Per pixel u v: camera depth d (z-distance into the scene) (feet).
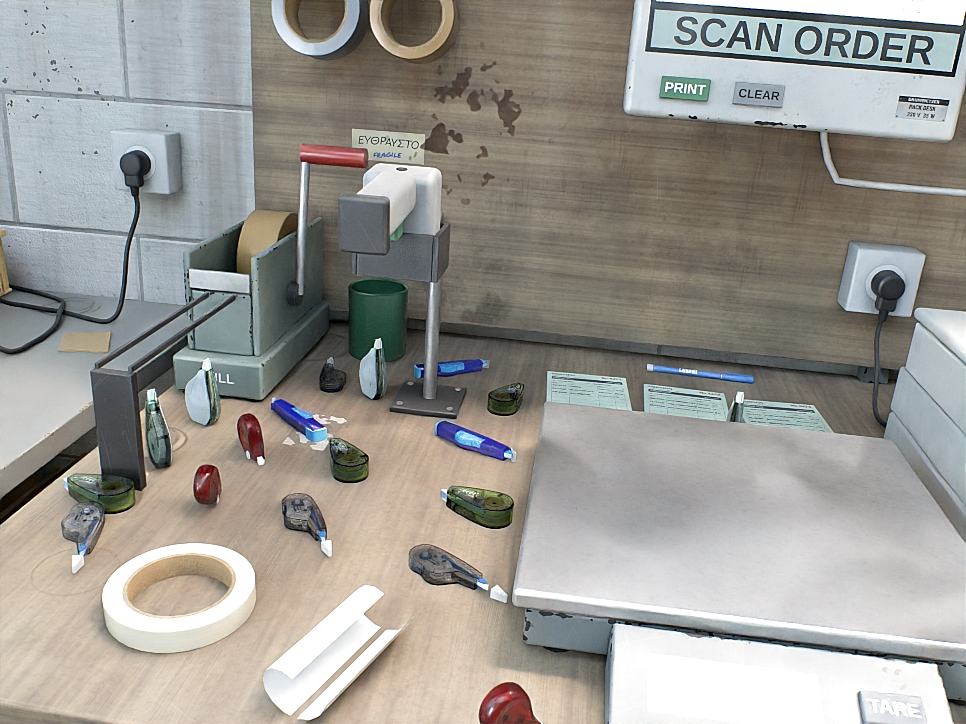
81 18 3.850
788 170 3.532
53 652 1.900
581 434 2.693
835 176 3.468
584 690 1.909
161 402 3.175
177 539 2.353
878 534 2.235
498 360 3.821
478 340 4.052
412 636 2.044
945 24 2.672
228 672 1.885
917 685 1.780
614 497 2.333
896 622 1.883
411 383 3.425
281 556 2.314
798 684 1.780
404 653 1.985
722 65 2.807
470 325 4.125
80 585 2.132
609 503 2.300
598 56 3.475
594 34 3.448
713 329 3.810
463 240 3.818
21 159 4.126
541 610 1.944
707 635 1.870
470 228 3.795
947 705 1.747
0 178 4.176
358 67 3.615
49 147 4.086
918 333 2.981
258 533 2.410
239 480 2.679
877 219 3.552
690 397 3.550
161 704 1.781
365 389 3.350
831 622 1.870
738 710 1.734
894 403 3.140
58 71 3.950
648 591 1.939
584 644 1.956
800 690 1.769
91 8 3.829
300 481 2.700
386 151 3.723
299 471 2.760
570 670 1.968
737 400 2.993
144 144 3.855
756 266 3.687
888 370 3.829
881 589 2.000
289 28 3.374
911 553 2.156
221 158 3.994
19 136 4.086
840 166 3.499
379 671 1.923
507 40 3.499
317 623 2.064
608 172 3.632
